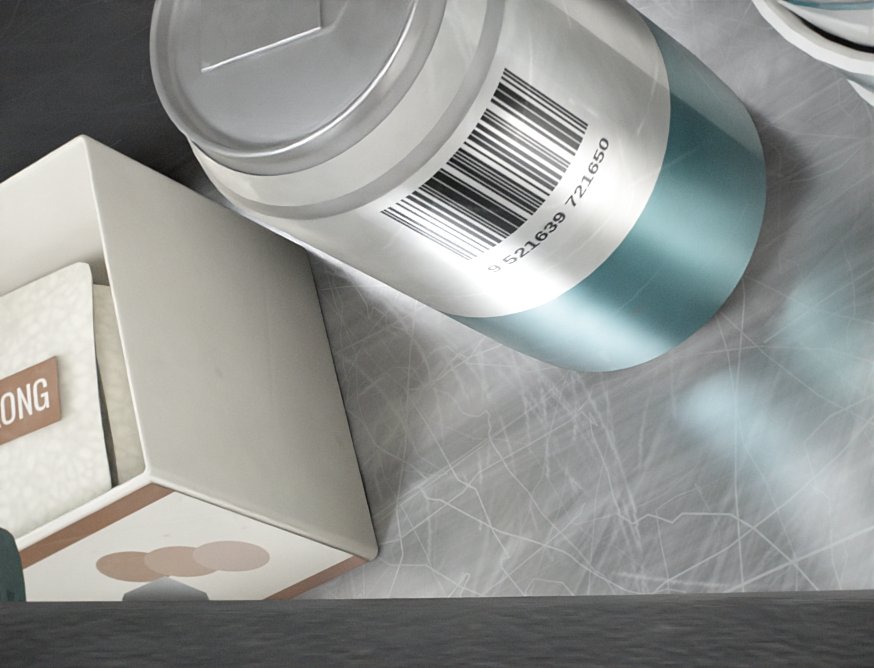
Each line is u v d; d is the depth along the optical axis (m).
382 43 0.394
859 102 0.482
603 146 0.426
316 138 0.393
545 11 0.409
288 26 0.404
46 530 0.465
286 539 0.494
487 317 0.453
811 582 0.460
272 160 0.400
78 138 0.488
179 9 0.421
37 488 0.496
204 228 0.511
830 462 0.465
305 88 0.400
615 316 0.458
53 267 0.528
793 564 0.463
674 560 0.477
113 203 0.485
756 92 0.495
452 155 0.400
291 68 0.403
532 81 0.406
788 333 0.477
